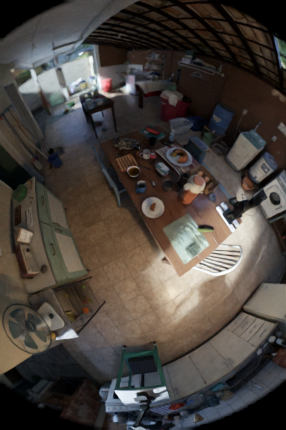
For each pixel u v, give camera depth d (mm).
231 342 710
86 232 1687
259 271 1436
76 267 1148
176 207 1016
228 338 812
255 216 1824
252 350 371
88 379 624
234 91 1332
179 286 1442
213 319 1210
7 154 1034
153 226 955
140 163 1178
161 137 1308
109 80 3362
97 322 1213
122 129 2558
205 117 2508
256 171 1736
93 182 1992
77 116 2967
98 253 1587
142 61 2487
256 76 670
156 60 2104
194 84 1998
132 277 1489
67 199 1872
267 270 1421
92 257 1563
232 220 943
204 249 891
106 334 1142
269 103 861
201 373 462
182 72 1933
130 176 1118
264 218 1811
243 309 1207
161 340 1121
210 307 1296
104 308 1307
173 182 1019
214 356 644
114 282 1454
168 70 2183
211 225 963
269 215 1669
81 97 1895
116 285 1440
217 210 1010
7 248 645
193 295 1385
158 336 1152
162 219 977
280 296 696
